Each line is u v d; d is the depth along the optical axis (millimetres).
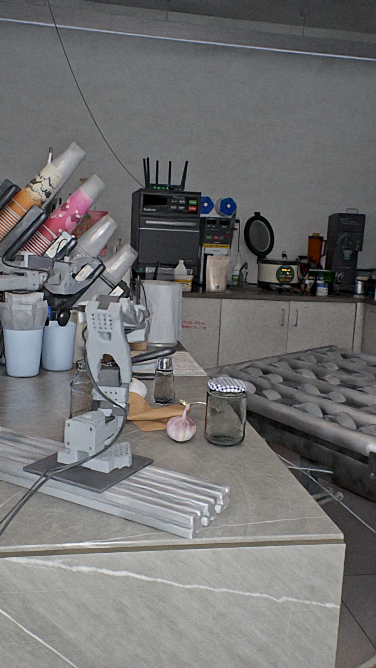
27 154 4464
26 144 4451
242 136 4703
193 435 1160
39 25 4338
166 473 898
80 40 4398
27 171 4483
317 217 4911
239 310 3963
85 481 838
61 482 859
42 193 1920
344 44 4379
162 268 4100
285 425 2040
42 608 737
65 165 2027
